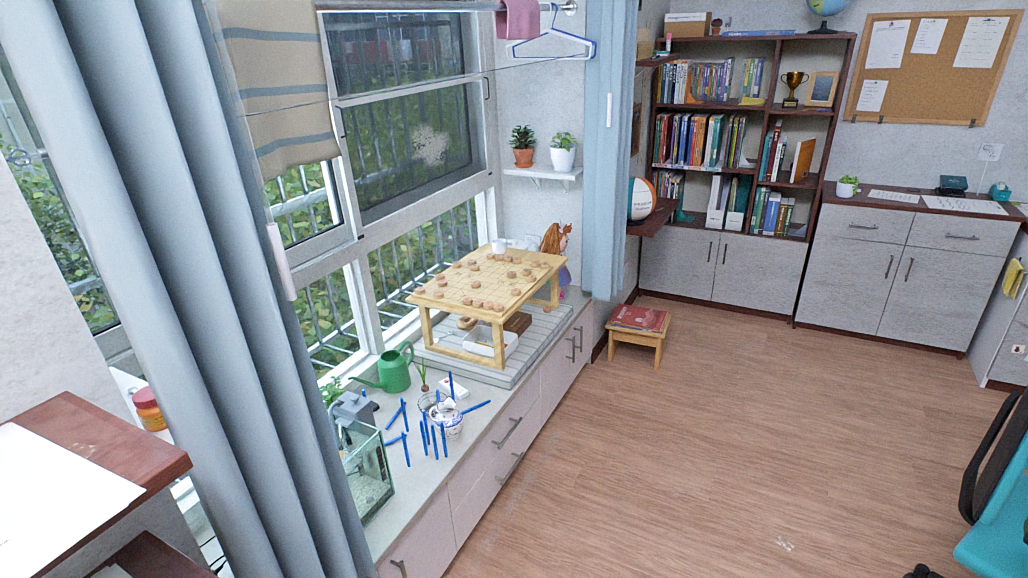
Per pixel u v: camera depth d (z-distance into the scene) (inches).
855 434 86.75
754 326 118.07
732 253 116.23
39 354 24.01
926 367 102.10
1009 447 44.58
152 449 21.28
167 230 24.52
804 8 101.97
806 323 115.82
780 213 109.71
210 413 26.08
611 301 113.30
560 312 88.11
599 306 105.67
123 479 19.81
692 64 109.13
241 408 29.25
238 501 28.50
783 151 104.43
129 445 21.54
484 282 77.47
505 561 68.74
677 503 75.89
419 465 60.87
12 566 16.62
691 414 92.79
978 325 102.15
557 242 87.06
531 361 77.16
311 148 39.73
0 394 22.98
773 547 68.96
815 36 92.95
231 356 27.22
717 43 110.59
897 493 75.80
